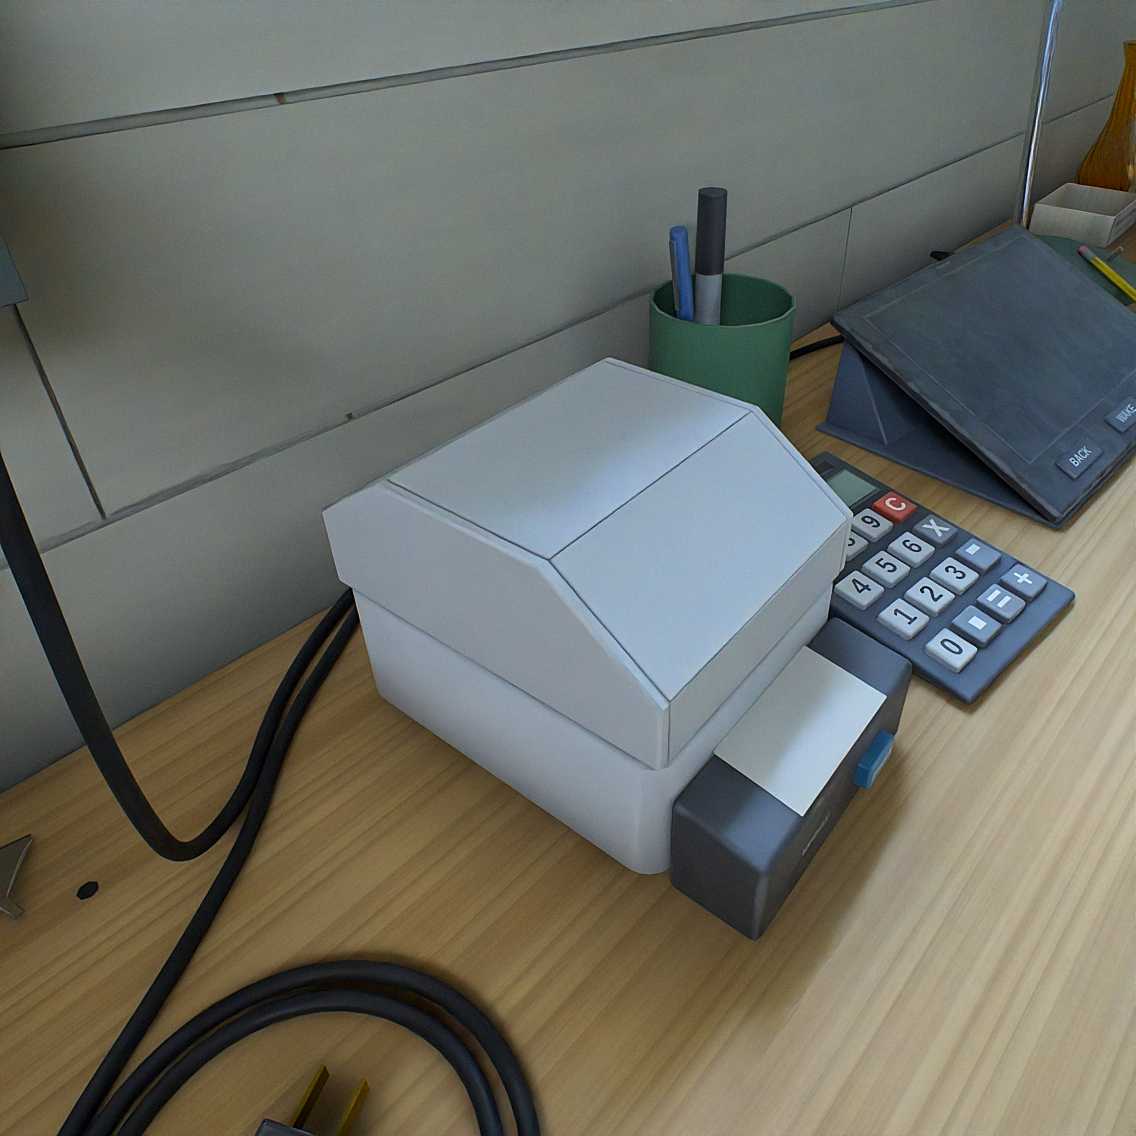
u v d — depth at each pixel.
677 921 0.290
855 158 0.675
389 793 0.331
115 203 0.304
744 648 0.276
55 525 0.330
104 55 0.286
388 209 0.386
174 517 0.364
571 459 0.293
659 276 0.548
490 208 0.428
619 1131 0.240
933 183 0.798
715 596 0.270
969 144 0.826
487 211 0.427
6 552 0.187
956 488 0.502
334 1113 0.244
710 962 0.278
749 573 0.281
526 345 0.483
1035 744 0.350
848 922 0.289
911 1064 0.254
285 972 0.271
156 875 0.304
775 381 0.478
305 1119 0.237
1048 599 0.412
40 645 0.342
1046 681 0.378
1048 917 0.290
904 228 0.788
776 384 0.480
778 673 0.313
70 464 0.325
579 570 0.251
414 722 0.360
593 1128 0.241
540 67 0.419
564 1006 0.267
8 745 0.348
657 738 0.248
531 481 0.282
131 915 0.292
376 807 0.326
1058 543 0.459
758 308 0.513
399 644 0.325
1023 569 0.422
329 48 0.340
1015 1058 0.255
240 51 0.316
